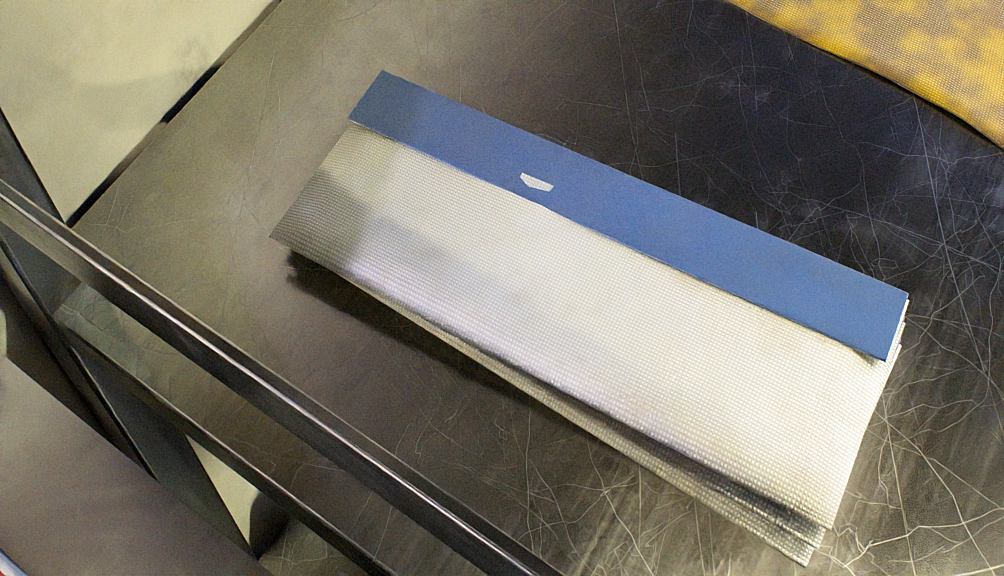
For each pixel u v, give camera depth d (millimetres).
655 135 511
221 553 372
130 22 509
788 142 502
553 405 435
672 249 447
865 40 531
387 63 554
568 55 546
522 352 431
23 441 403
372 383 450
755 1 553
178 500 384
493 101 533
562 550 404
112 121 522
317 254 468
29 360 531
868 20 539
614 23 555
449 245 460
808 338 420
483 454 428
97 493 388
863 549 394
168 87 548
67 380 560
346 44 564
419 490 317
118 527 380
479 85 540
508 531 409
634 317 431
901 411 422
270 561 798
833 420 402
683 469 408
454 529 317
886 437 417
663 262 445
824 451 396
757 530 399
